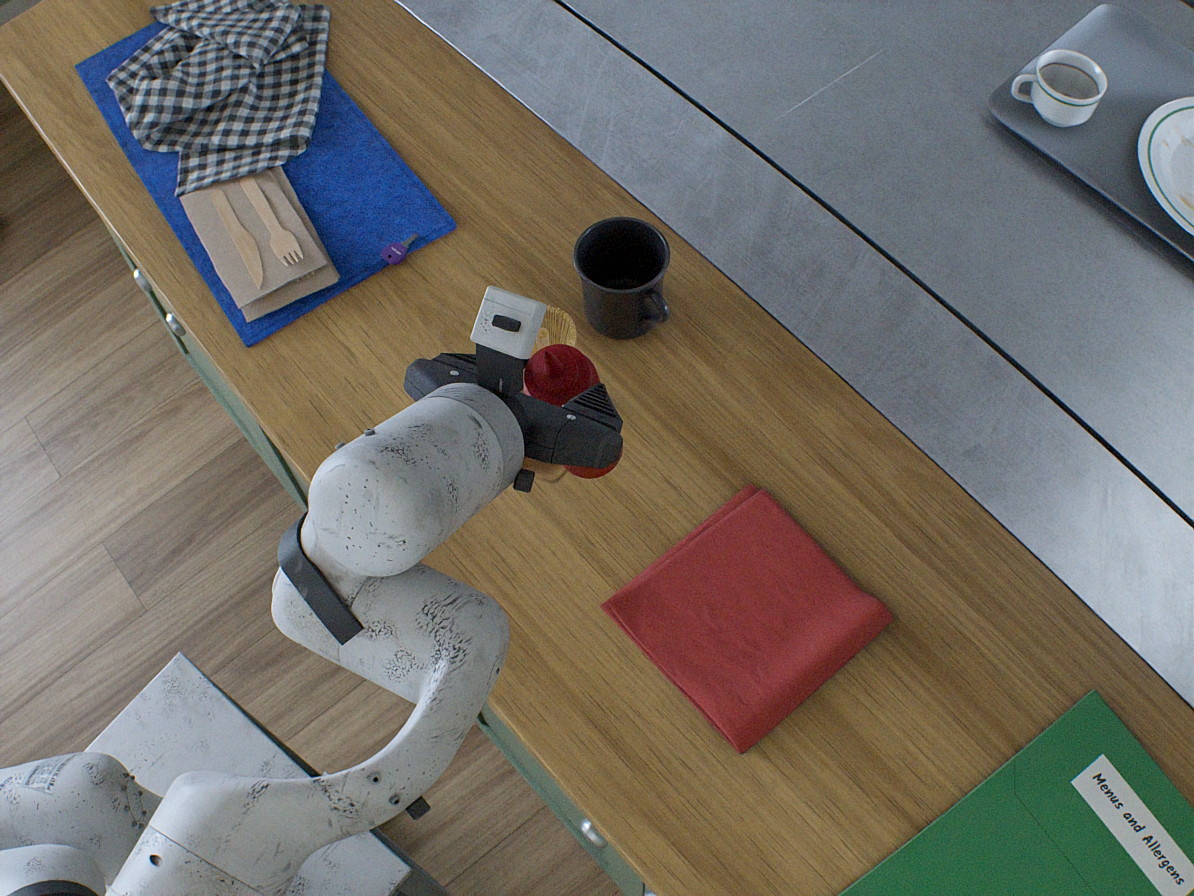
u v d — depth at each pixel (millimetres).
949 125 1263
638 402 1107
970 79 1297
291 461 1097
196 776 593
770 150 1250
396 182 1243
